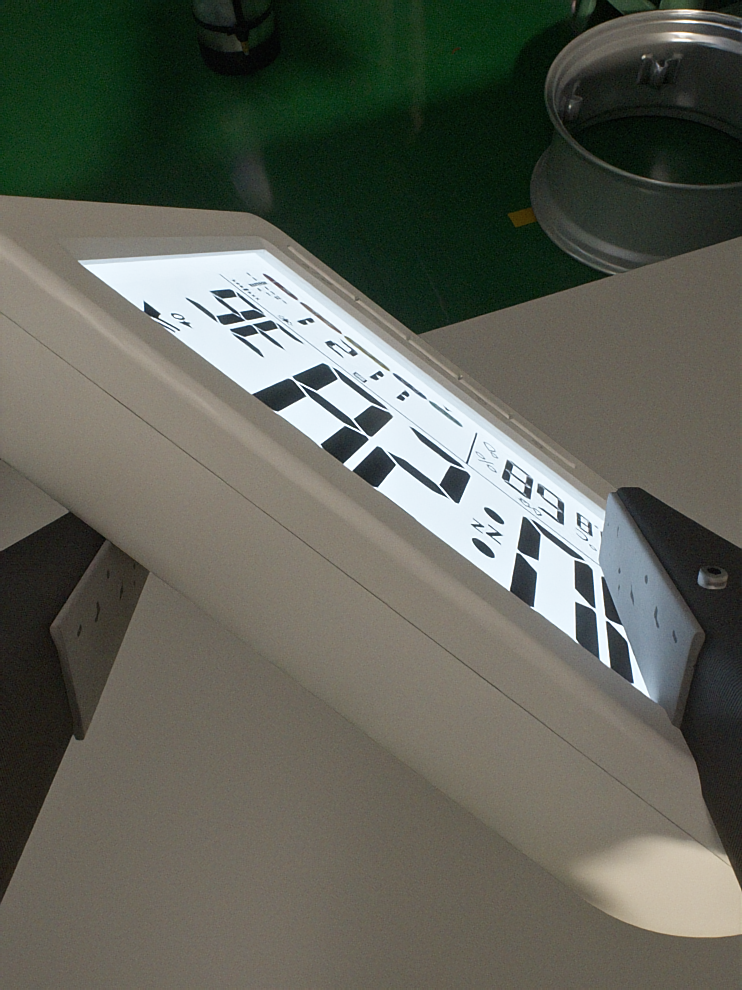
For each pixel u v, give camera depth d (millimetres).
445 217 1635
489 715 94
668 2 1626
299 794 354
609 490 183
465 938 324
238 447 89
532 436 178
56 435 96
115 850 347
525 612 95
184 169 1752
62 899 339
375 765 358
